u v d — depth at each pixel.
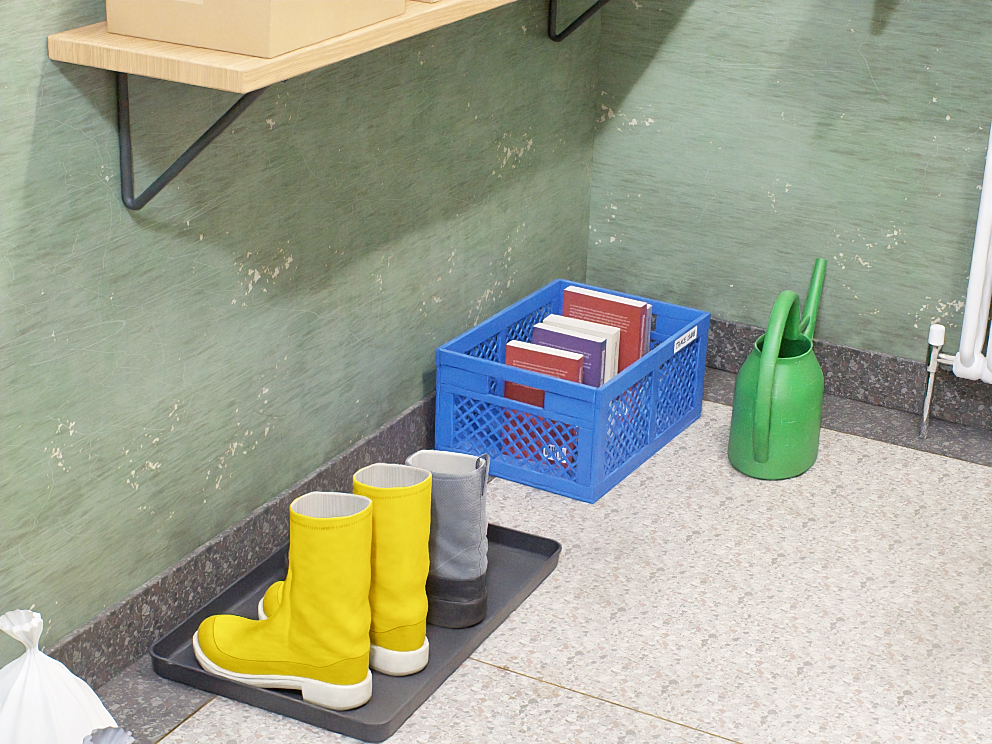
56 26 2.084
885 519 2.945
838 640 2.592
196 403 2.490
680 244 3.466
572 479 2.962
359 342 2.850
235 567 2.644
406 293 2.951
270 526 2.706
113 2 2.074
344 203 2.723
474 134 3.044
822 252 3.335
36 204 2.118
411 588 2.408
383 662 2.453
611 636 2.579
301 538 2.299
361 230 2.783
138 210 2.289
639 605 2.662
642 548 2.824
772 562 2.798
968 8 3.071
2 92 2.029
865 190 3.259
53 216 2.148
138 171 2.272
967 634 2.620
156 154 2.297
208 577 2.586
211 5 2.014
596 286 3.581
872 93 3.196
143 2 2.055
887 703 2.446
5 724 1.998
